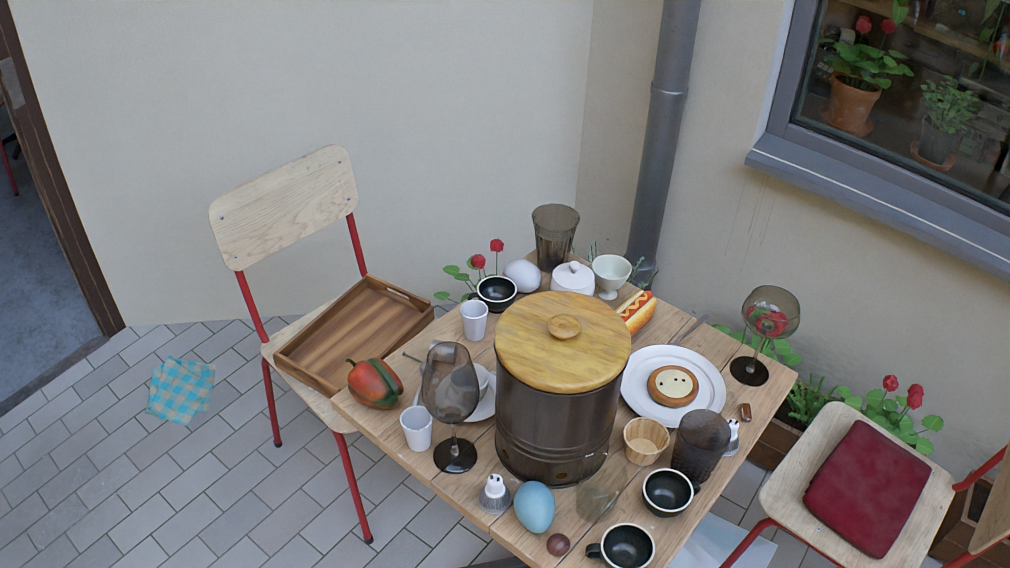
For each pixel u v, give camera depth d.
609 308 0.951
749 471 1.876
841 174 1.602
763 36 1.497
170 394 2.000
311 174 1.525
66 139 1.740
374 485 1.820
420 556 1.662
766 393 1.152
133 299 2.173
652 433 1.063
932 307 1.563
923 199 1.527
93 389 2.016
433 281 2.312
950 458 1.734
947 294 1.517
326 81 1.783
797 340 1.901
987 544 0.899
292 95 1.793
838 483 1.250
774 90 1.657
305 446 1.907
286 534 1.686
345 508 1.759
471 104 1.895
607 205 2.095
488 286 1.309
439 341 1.182
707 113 1.709
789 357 1.819
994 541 0.886
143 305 2.197
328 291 2.276
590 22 1.774
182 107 1.755
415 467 1.024
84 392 2.003
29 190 2.951
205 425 1.942
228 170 1.914
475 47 1.782
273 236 1.505
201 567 1.588
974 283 1.452
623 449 1.060
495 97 1.891
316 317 1.600
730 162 1.744
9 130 3.492
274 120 1.834
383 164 1.985
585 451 0.952
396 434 1.071
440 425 1.088
